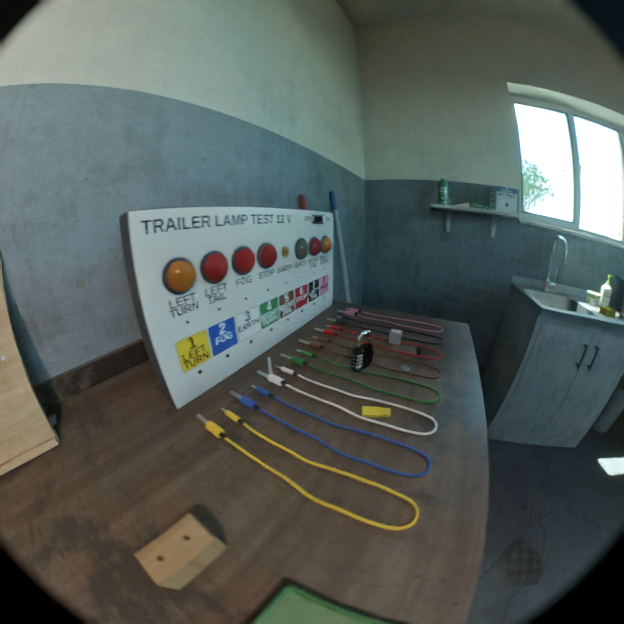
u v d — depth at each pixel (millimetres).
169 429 253
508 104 748
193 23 264
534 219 1001
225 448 238
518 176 900
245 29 391
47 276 222
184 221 270
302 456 234
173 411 288
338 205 1152
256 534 135
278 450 242
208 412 297
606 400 437
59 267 241
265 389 358
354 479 199
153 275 245
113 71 197
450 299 1381
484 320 1272
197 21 268
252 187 625
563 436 622
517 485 572
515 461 711
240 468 212
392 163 1333
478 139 967
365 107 1276
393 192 1396
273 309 475
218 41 349
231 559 105
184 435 248
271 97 588
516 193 860
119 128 268
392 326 578
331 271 696
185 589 64
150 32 202
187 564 76
